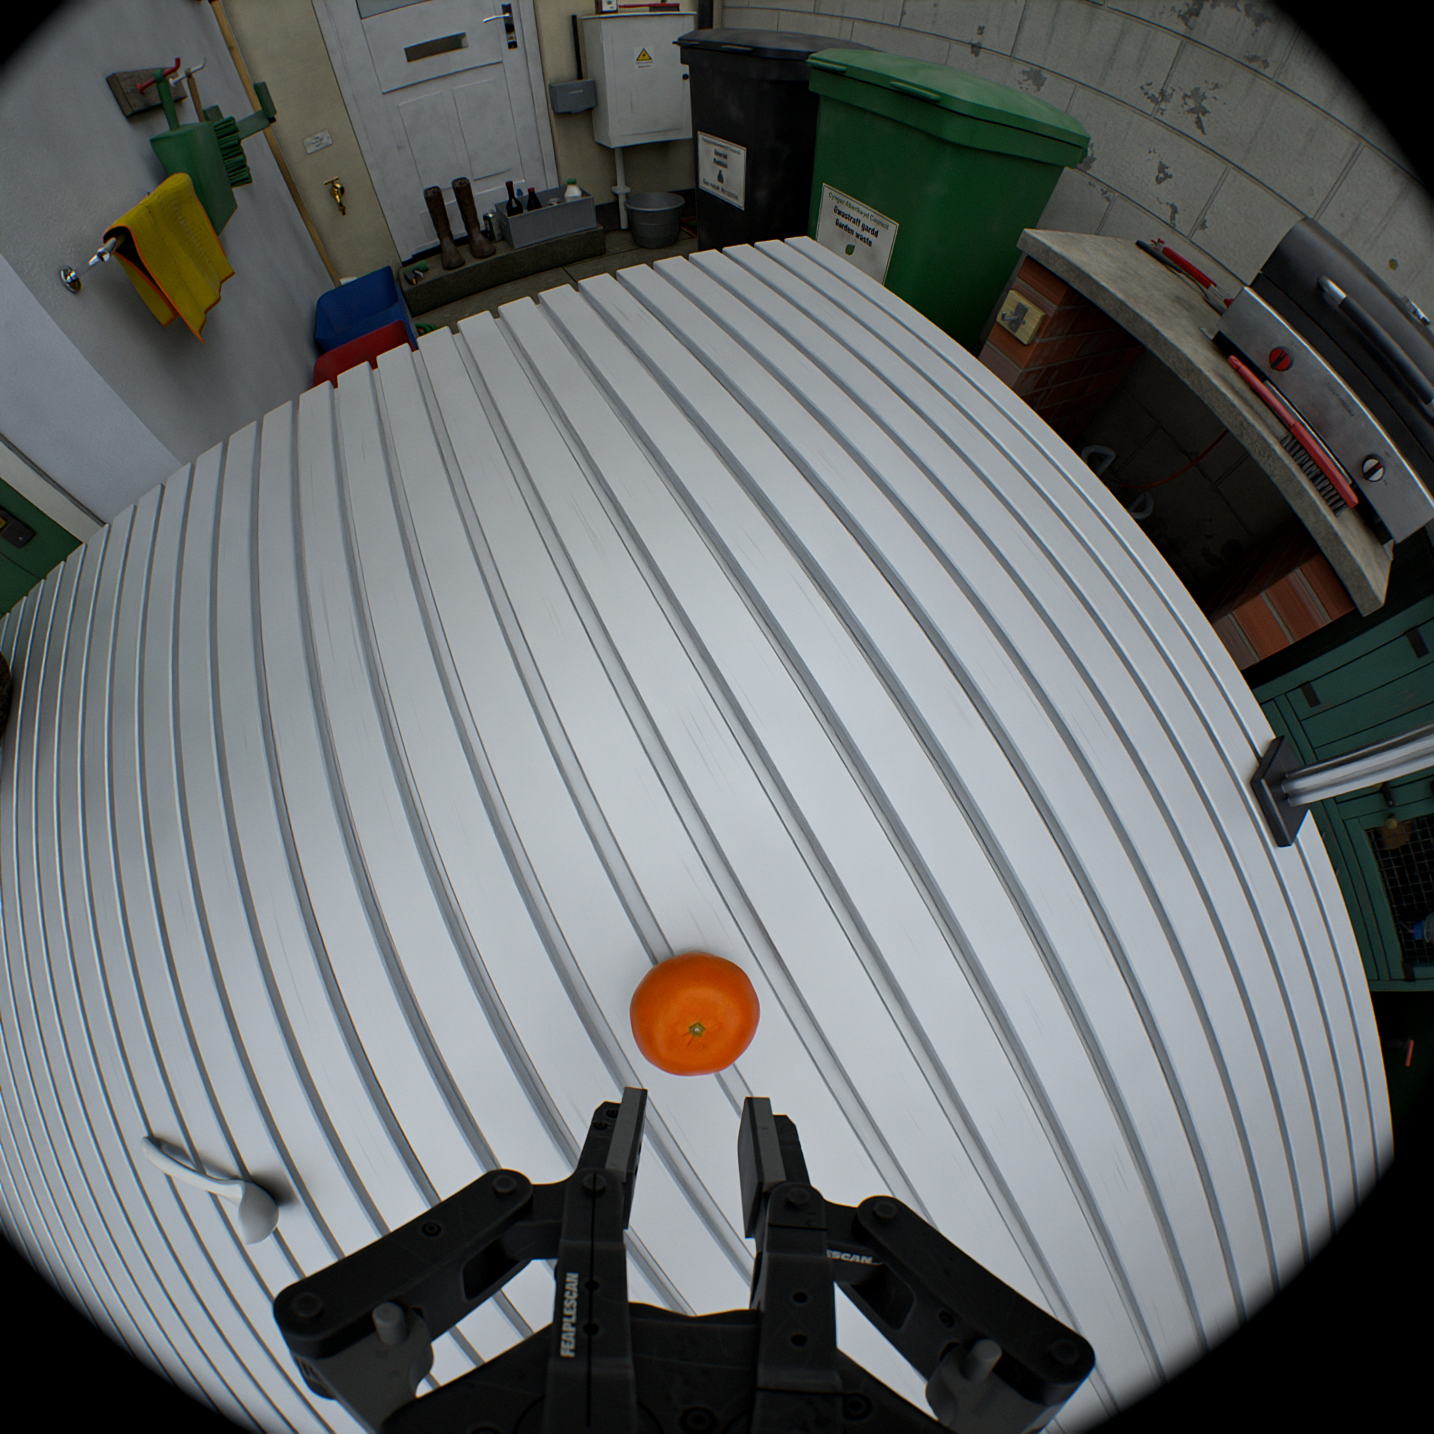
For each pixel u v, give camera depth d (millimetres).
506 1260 60
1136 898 197
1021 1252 120
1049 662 255
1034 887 206
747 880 216
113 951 183
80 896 194
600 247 1988
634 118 1527
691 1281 132
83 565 309
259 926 202
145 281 331
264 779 234
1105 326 734
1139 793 220
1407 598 318
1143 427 1006
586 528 294
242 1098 159
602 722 247
